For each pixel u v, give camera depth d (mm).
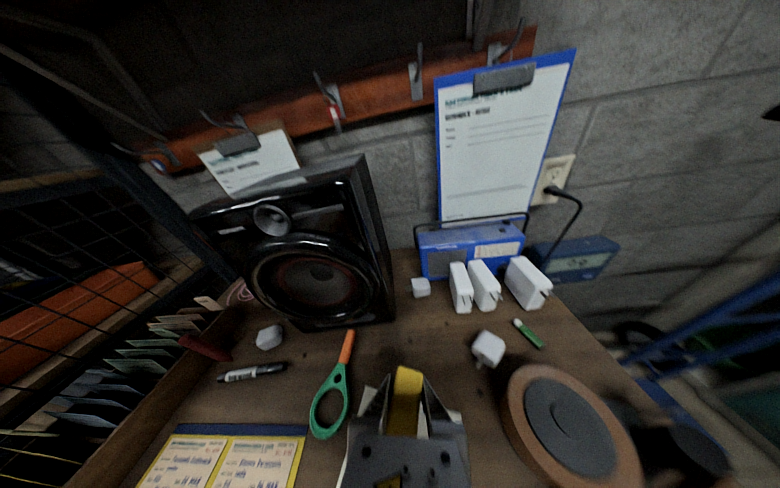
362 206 200
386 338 315
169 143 352
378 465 89
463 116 288
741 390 540
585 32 257
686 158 364
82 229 531
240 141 311
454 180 358
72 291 392
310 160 395
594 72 285
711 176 387
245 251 211
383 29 264
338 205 178
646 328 728
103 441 202
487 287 279
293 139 367
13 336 265
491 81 253
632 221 473
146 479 204
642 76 285
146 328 794
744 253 510
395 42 273
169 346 304
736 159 361
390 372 268
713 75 278
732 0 227
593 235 506
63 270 653
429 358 274
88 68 289
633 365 765
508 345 266
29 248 594
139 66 289
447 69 278
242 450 215
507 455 176
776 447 489
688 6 234
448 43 272
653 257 560
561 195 340
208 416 256
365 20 258
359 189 200
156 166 345
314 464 197
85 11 226
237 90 313
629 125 331
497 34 251
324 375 280
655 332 699
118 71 287
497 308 321
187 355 297
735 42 252
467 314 323
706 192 412
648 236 503
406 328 324
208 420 251
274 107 314
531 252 487
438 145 319
